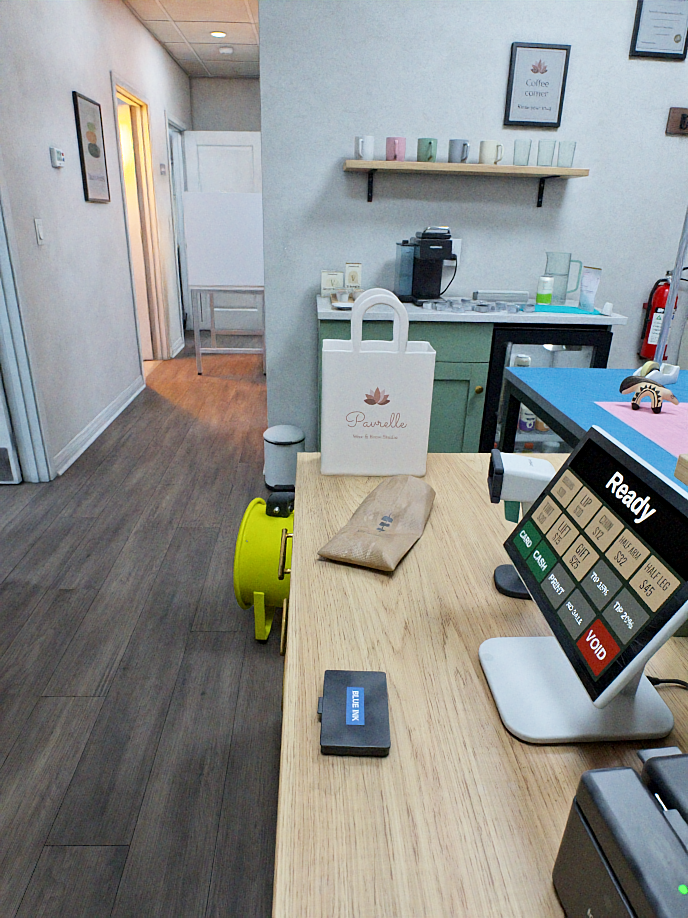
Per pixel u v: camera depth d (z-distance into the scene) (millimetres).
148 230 4832
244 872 1173
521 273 2691
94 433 3441
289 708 609
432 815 500
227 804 1312
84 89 3247
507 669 650
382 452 1139
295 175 2491
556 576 590
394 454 1141
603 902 370
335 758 553
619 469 578
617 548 531
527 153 2494
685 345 2814
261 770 1398
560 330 2322
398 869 457
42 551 2276
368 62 2337
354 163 2302
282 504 1749
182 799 1321
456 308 2255
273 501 1751
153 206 4772
